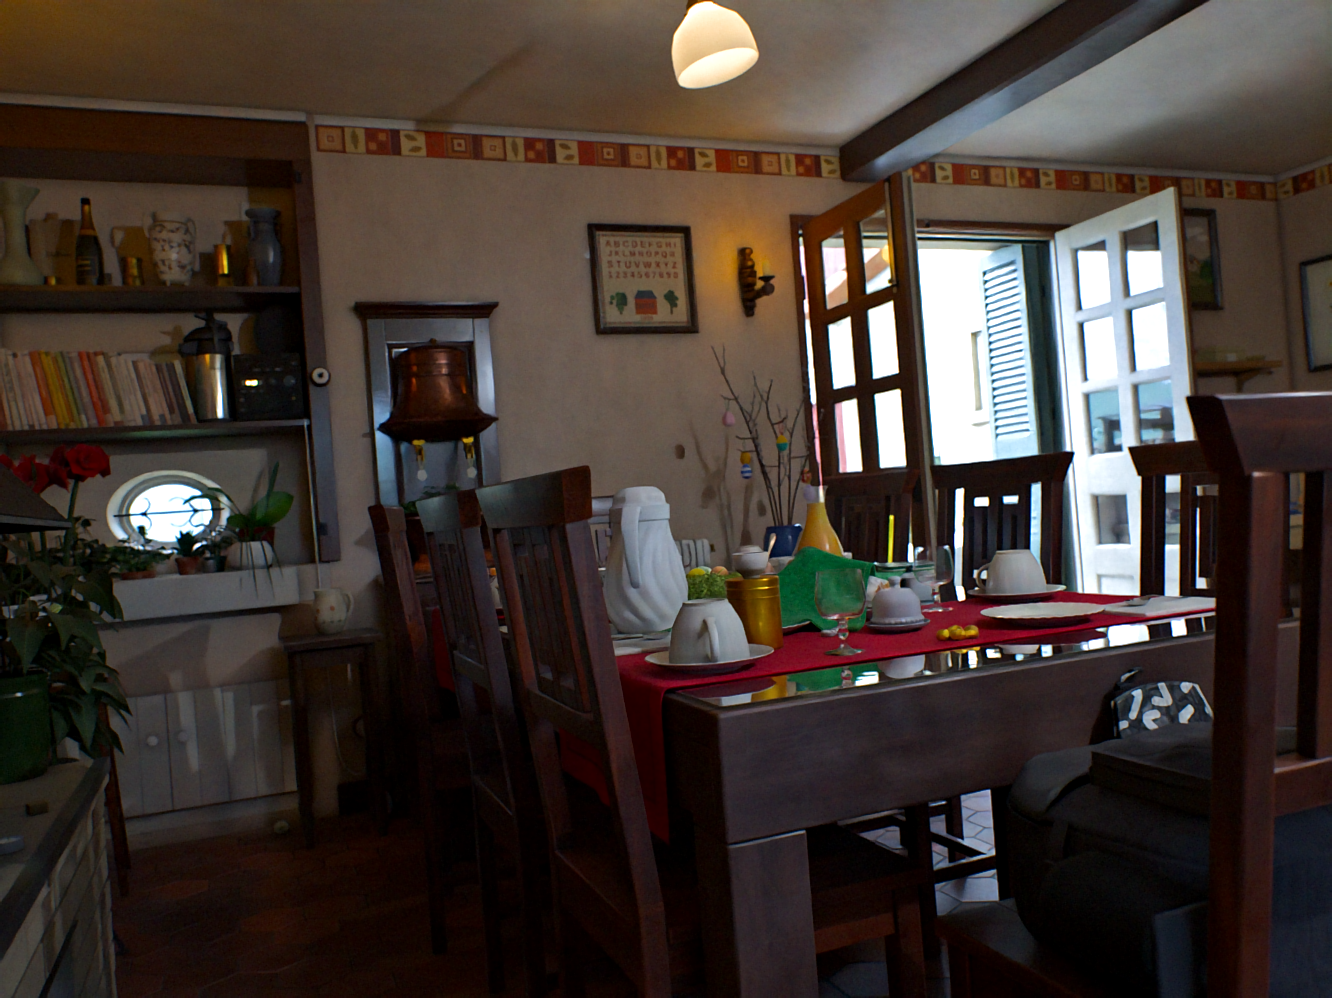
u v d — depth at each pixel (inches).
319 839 138.62
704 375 173.34
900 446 339.60
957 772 54.52
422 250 157.14
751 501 175.66
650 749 57.53
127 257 144.88
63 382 139.81
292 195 162.65
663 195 171.91
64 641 80.09
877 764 52.78
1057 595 85.74
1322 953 39.87
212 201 158.39
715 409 173.84
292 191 162.67
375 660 138.16
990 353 218.95
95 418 141.08
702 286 173.86
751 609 66.76
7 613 92.40
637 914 53.33
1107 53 137.07
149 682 141.48
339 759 150.04
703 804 52.03
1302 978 39.43
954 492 110.75
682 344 172.14
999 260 213.81
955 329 310.26
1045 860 45.51
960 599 91.58
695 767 52.66
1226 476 35.34
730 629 59.95
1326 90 174.43
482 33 130.88
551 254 164.50
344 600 151.12
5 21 119.01
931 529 154.33
